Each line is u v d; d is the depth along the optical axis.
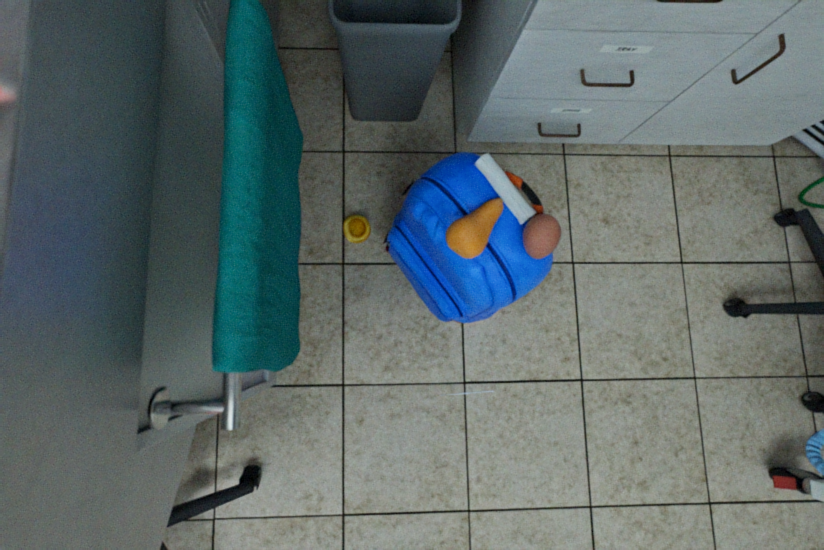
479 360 1.163
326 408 1.126
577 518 1.117
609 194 1.250
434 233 0.797
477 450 1.129
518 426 1.143
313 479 1.099
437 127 1.254
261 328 0.459
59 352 0.288
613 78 0.869
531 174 1.247
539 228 0.703
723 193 1.269
